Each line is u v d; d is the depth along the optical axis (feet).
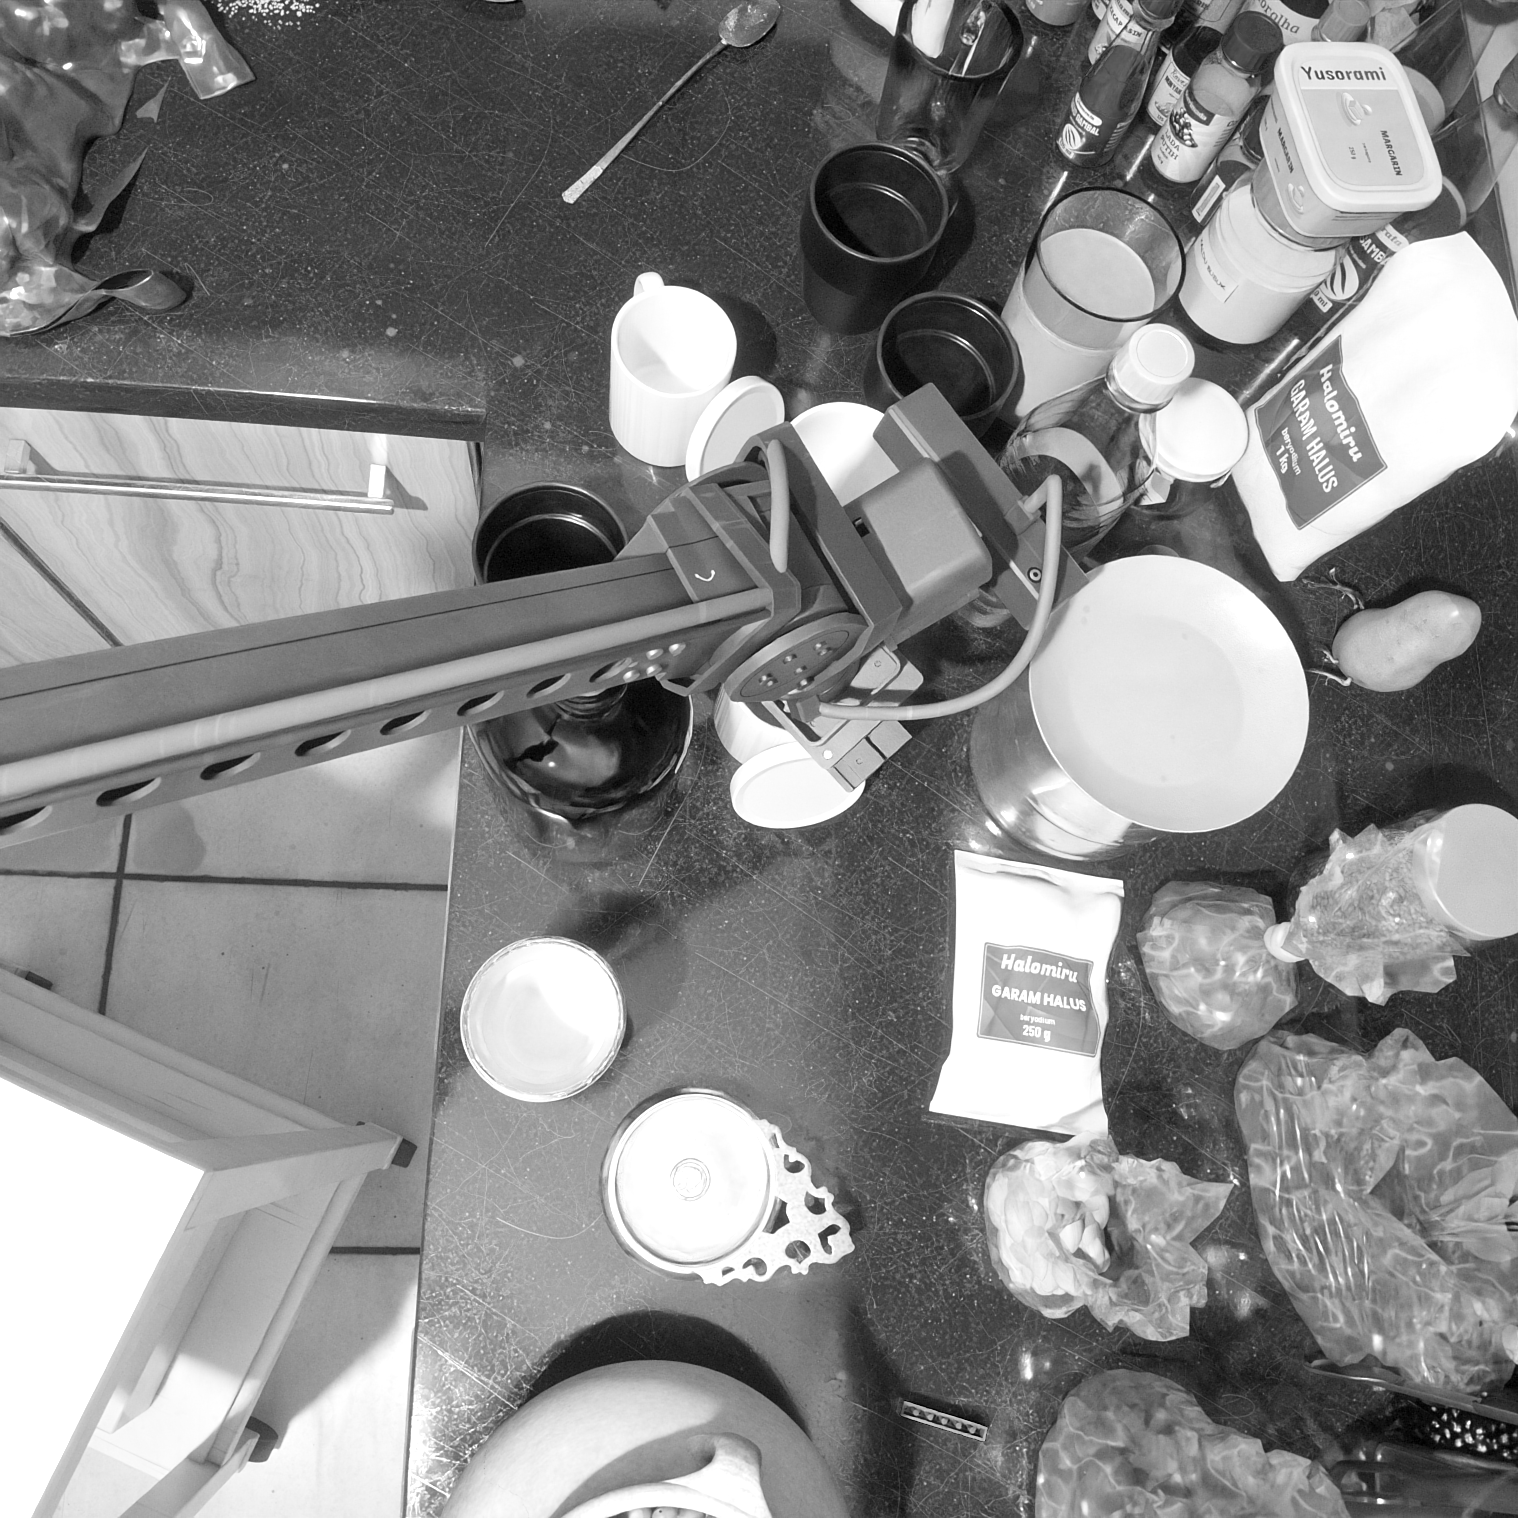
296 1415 4.504
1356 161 2.399
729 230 2.860
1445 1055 2.593
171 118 2.759
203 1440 3.814
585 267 2.792
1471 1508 2.103
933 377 2.737
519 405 2.692
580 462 2.678
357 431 2.765
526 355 2.722
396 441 2.939
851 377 2.807
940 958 2.513
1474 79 2.783
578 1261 2.296
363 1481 4.478
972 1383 2.327
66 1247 2.120
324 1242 4.037
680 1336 2.286
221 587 3.801
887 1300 2.345
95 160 2.712
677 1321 2.292
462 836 2.456
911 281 2.625
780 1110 2.403
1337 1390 2.403
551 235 2.801
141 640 4.255
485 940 2.413
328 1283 4.624
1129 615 2.289
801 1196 2.282
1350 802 2.705
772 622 1.500
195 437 2.940
